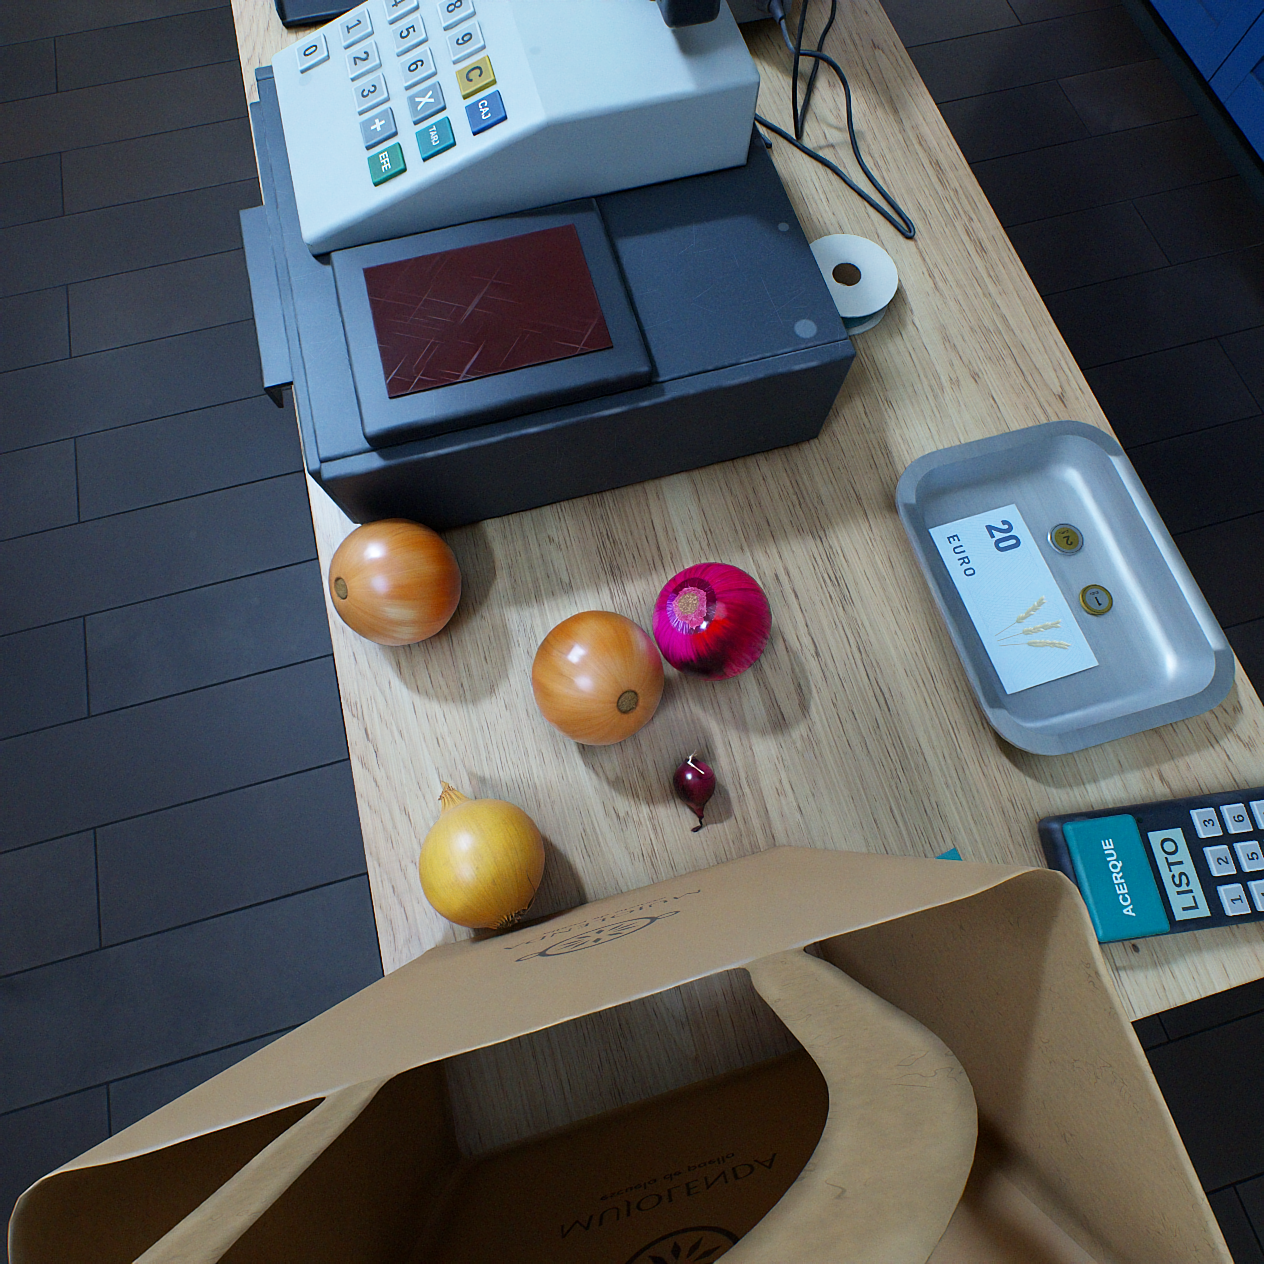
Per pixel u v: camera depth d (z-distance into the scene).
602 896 0.444
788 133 0.635
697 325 0.446
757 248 0.464
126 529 1.341
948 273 0.589
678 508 0.524
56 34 1.731
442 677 0.485
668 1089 0.413
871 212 0.608
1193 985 0.431
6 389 1.432
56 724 1.232
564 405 0.431
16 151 1.619
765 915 0.215
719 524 0.520
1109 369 1.461
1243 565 1.333
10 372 1.444
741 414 0.471
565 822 0.457
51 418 1.413
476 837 0.386
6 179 1.595
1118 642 0.493
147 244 1.543
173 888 1.154
